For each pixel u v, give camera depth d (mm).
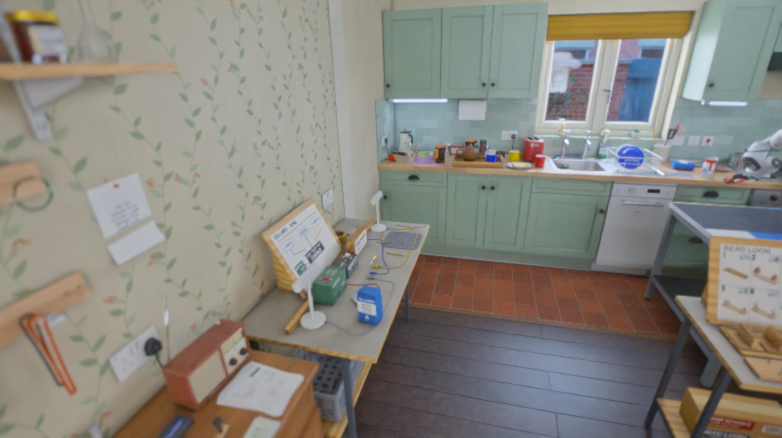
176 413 1020
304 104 1849
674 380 2041
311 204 1892
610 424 1805
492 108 3337
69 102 798
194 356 1034
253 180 1490
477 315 2649
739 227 2069
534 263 3286
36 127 731
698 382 2020
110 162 904
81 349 865
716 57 2514
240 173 1406
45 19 597
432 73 3058
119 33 894
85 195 850
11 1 675
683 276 2986
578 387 2027
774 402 1467
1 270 699
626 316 2586
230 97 1315
